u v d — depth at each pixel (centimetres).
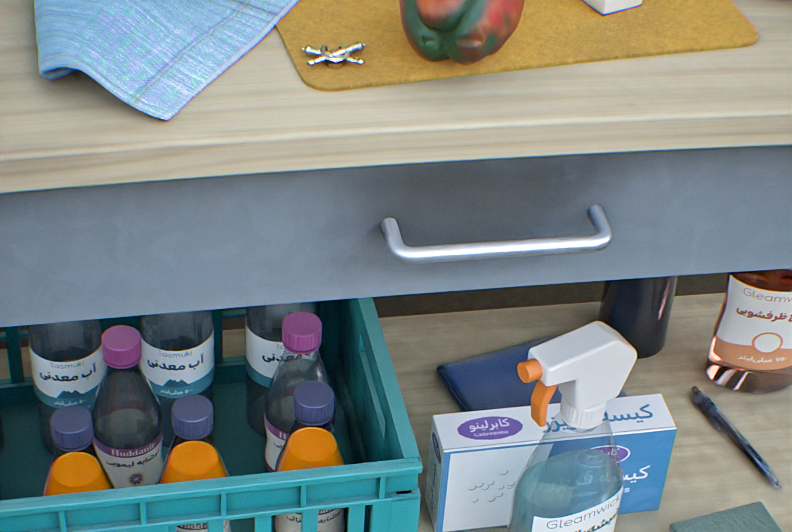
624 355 132.6
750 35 107.5
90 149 94.7
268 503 134.0
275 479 131.9
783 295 159.0
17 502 128.5
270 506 134.0
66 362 146.0
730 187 109.5
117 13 99.9
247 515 133.5
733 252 113.5
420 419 162.3
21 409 158.5
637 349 169.6
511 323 172.9
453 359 168.5
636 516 155.4
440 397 164.6
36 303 105.2
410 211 106.0
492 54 100.9
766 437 163.8
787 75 104.9
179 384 150.5
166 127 96.3
